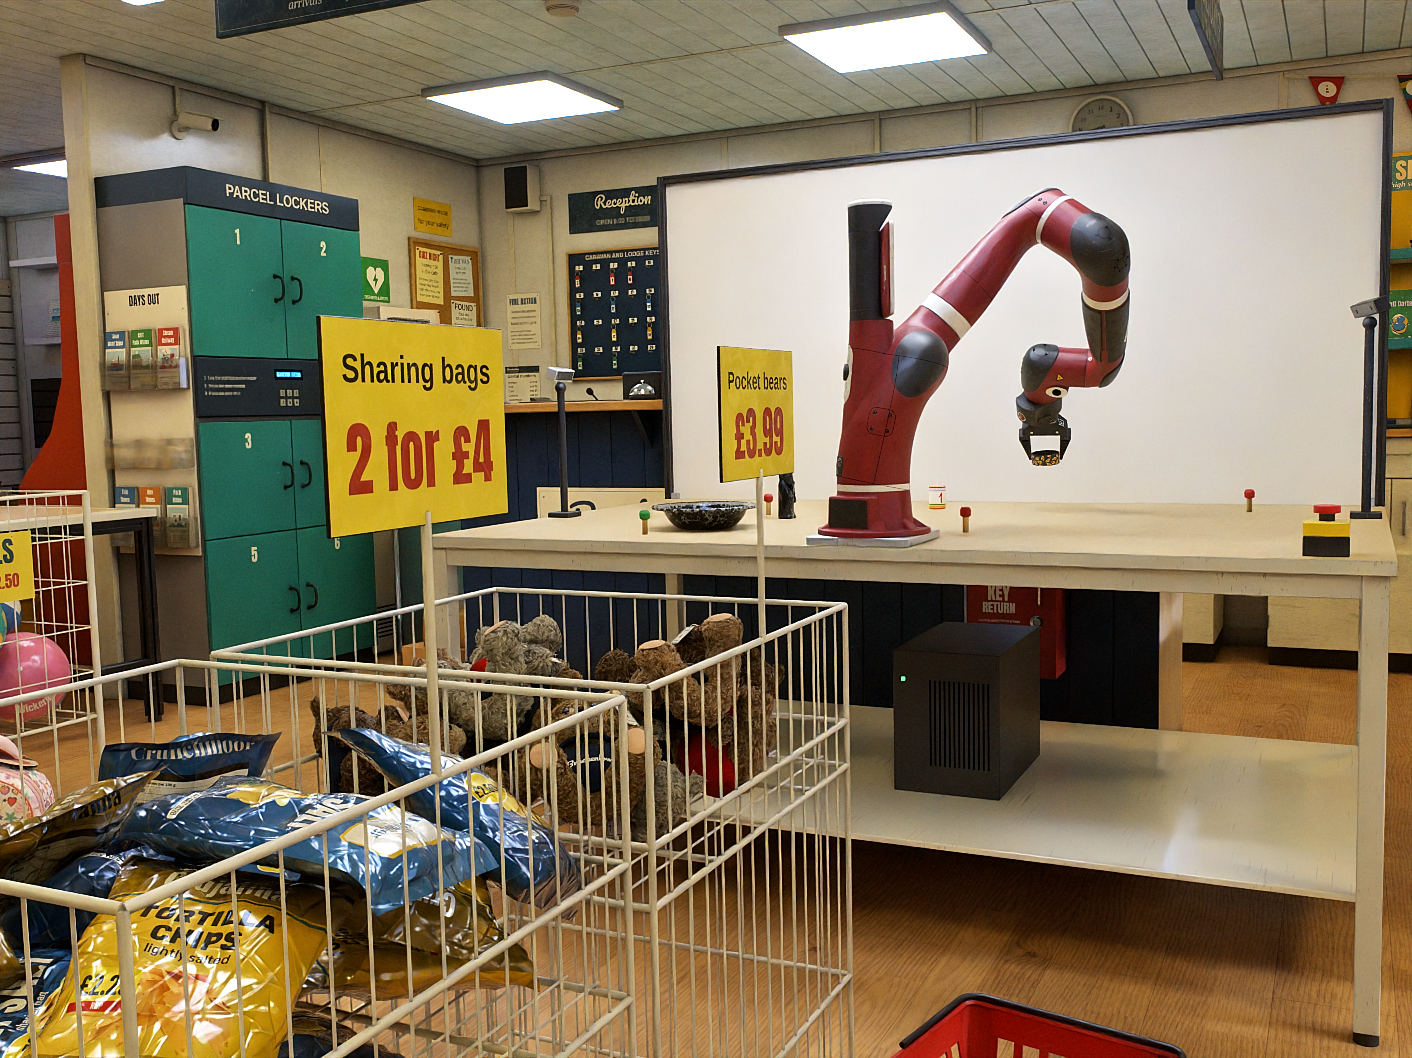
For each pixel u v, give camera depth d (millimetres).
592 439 4192
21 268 8444
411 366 962
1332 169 3004
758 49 4901
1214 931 2582
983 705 2678
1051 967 2435
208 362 4724
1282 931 2575
